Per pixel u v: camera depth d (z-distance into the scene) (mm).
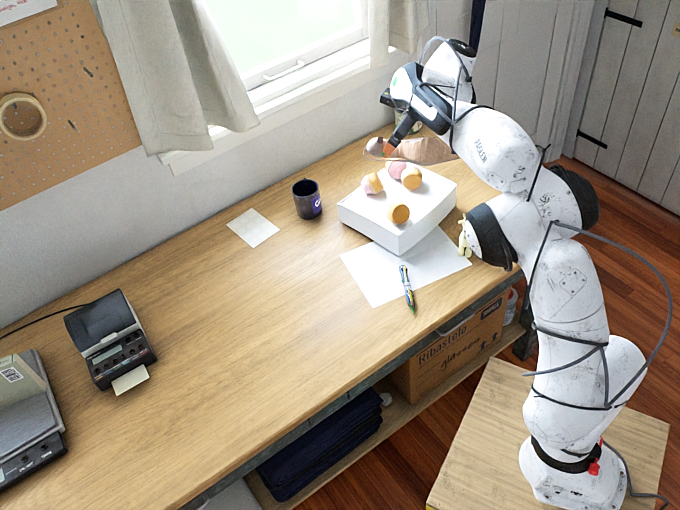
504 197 883
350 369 1277
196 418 1236
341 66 1687
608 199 2576
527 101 2423
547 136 2683
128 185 1492
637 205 2527
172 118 1350
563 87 2496
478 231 871
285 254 1556
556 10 2166
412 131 1862
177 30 1185
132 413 1264
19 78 1159
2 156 1229
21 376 1217
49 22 1157
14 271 1435
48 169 1308
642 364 939
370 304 1399
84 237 1502
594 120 2568
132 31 1213
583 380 866
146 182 1519
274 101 1597
